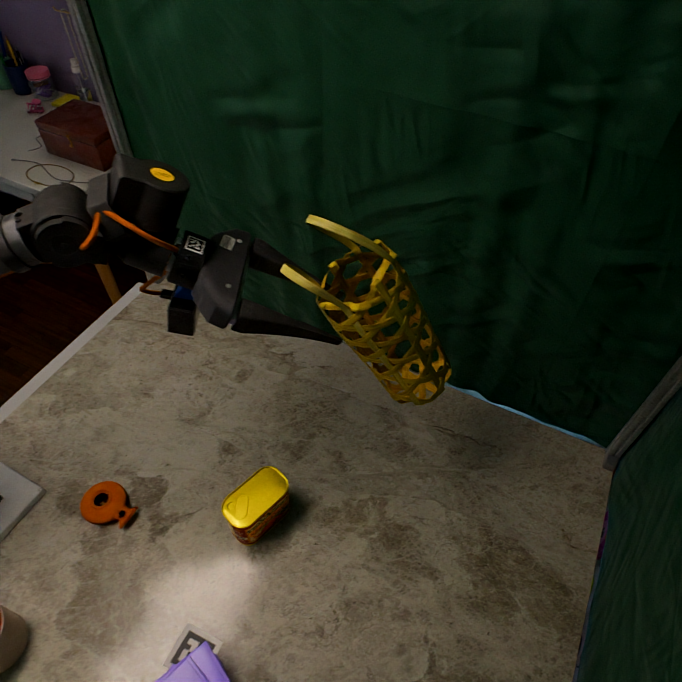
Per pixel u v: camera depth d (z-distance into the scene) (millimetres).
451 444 926
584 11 514
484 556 801
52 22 1588
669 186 586
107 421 944
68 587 762
